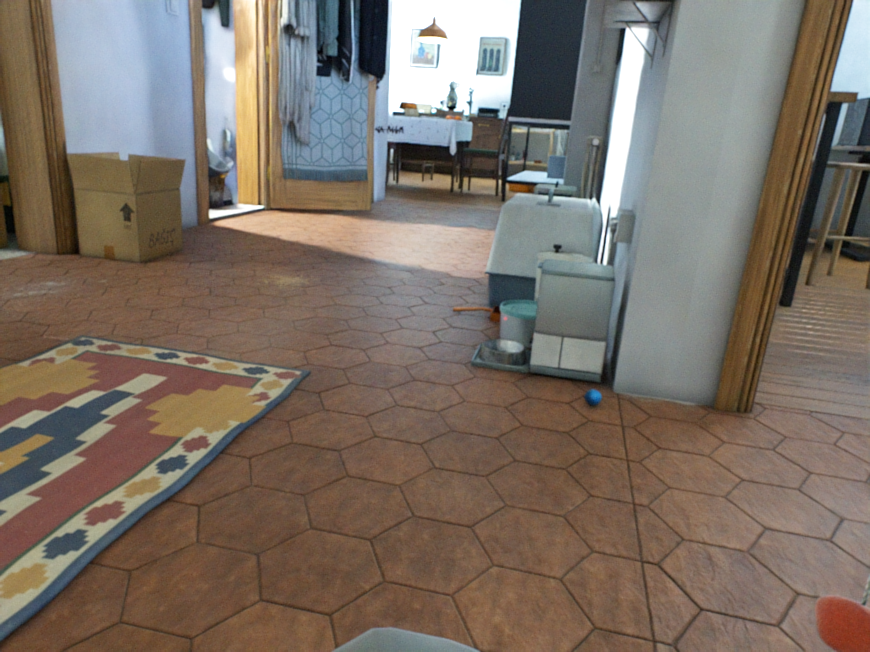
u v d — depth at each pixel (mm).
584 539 1115
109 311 2148
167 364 1720
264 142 4562
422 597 948
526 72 6207
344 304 2438
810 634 942
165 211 2983
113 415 1421
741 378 1677
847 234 4641
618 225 1852
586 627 916
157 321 2083
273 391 1591
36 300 2208
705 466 1406
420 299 2593
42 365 1651
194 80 3650
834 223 4998
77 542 1000
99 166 2735
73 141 2876
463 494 1222
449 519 1141
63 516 1065
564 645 881
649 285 1685
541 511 1188
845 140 4472
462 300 2628
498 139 9410
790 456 1482
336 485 1221
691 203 1610
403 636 700
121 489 1146
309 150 4607
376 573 991
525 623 914
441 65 9751
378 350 1967
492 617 921
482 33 9507
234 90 4518
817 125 1497
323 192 4732
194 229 3743
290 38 4200
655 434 1538
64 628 852
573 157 5277
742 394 1692
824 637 406
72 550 982
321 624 885
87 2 2863
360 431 1441
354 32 4339
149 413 1441
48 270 2601
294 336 2037
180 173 3032
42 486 1145
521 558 1052
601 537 1124
